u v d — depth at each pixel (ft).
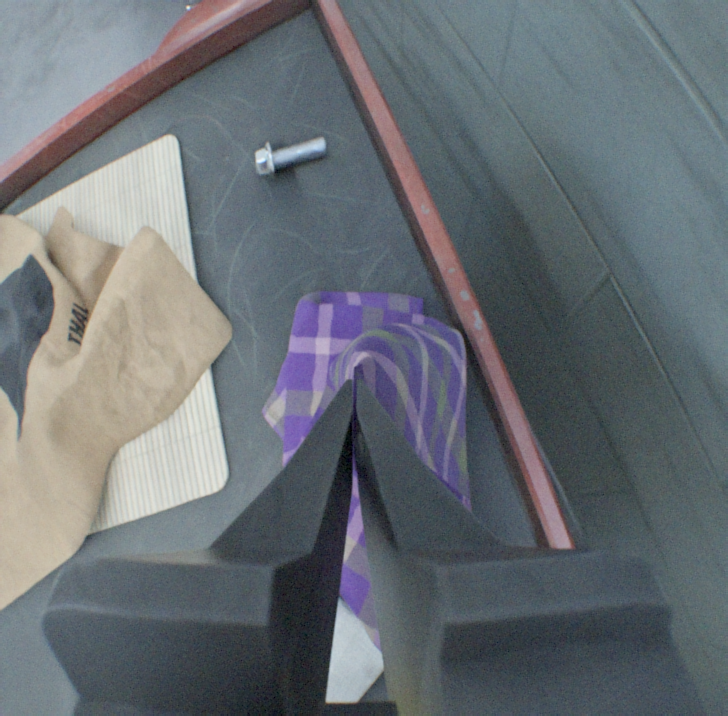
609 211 1.518
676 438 1.670
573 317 2.097
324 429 0.338
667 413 1.669
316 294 1.044
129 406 0.983
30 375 0.869
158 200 1.168
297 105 1.197
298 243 1.127
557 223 1.878
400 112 3.016
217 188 1.174
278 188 1.158
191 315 1.050
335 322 1.017
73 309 0.992
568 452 2.867
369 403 0.371
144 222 1.160
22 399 0.894
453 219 3.027
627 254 1.525
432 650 0.178
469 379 1.038
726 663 1.874
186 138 1.211
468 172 2.480
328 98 1.193
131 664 0.165
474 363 1.006
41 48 5.010
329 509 0.283
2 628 1.023
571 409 2.554
